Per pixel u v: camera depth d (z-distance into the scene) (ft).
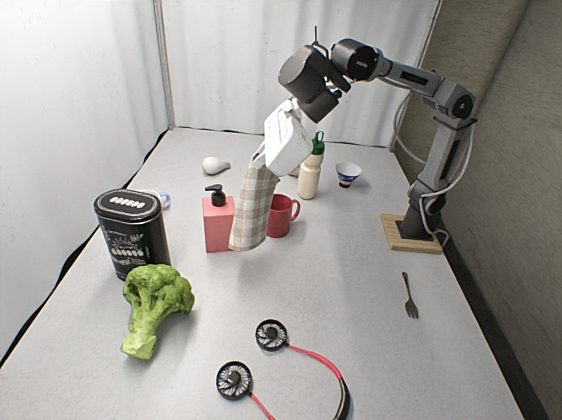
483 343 2.291
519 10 3.958
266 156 1.807
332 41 3.830
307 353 2.094
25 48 1.877
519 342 3.563
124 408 1.779
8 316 1.966
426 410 1.907
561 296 3.107
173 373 1.952
